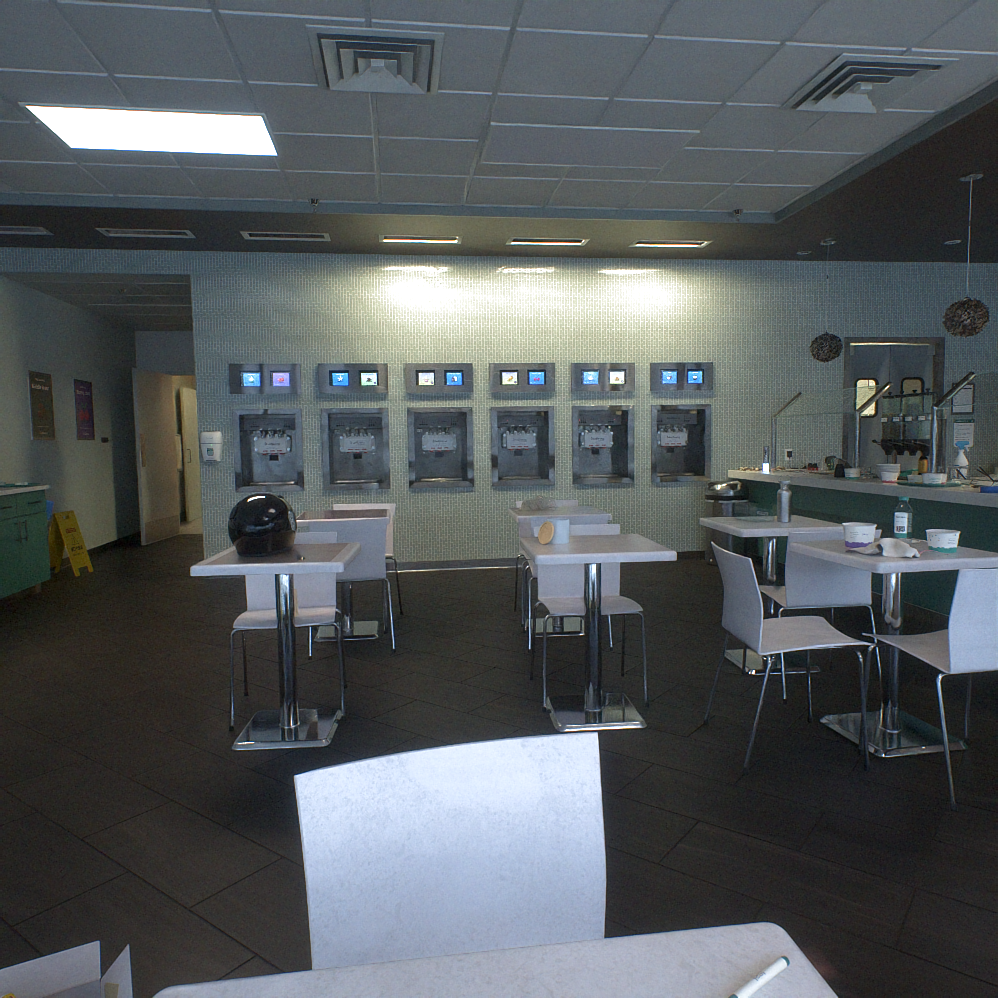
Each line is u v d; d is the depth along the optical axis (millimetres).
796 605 3498
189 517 11842
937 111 4183
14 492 5813
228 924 1951
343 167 4844
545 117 4138
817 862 2188
